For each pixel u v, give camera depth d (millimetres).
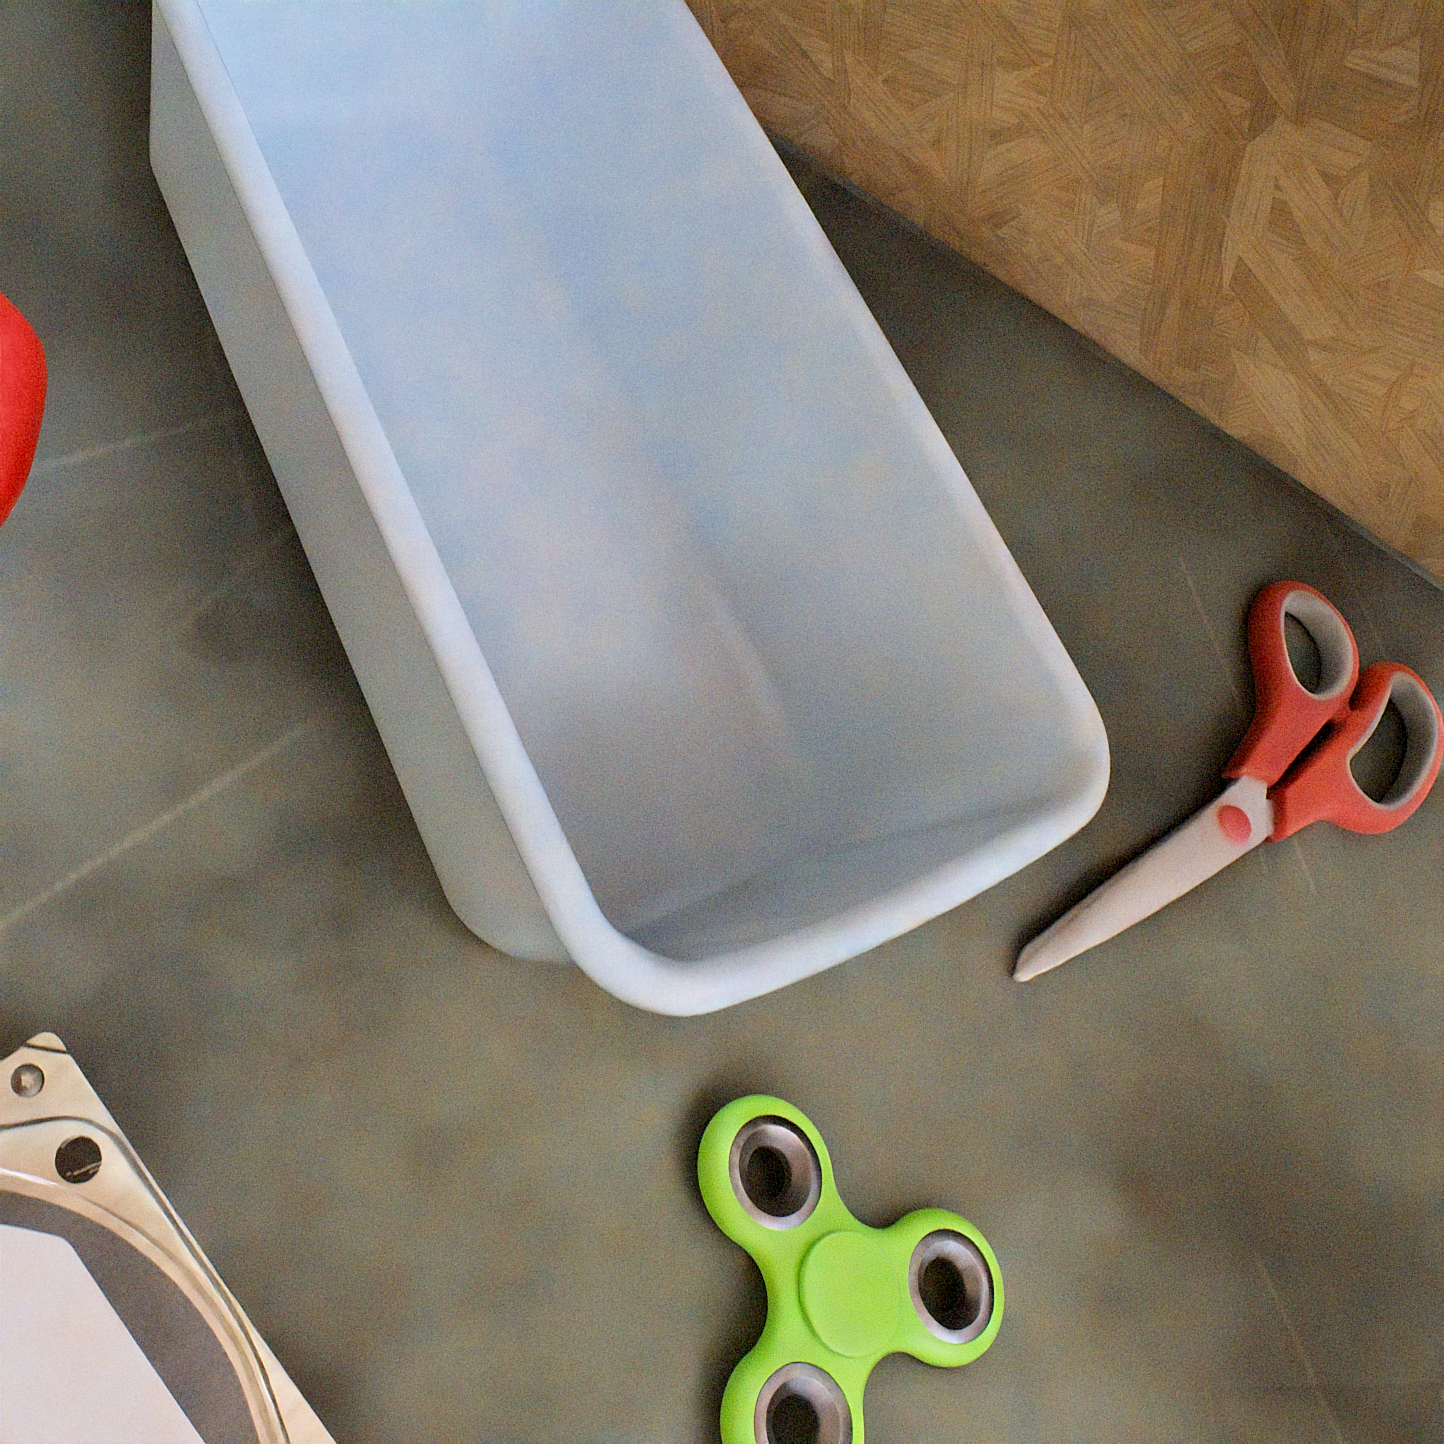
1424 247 420
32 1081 224
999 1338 294
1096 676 405
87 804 276
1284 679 420
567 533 352
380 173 388
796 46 450
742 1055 304
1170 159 431
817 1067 309
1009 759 297
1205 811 384
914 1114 313
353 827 295
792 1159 288
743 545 351
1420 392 456
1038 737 294
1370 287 436
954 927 342
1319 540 482
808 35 446
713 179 348
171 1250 219
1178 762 401
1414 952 402
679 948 255
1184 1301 316
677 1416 261
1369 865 413
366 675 298
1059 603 414
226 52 359
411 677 273
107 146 358
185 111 314
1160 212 445
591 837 313
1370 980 390
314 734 302
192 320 342
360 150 389
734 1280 279
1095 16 408
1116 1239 317
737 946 238
